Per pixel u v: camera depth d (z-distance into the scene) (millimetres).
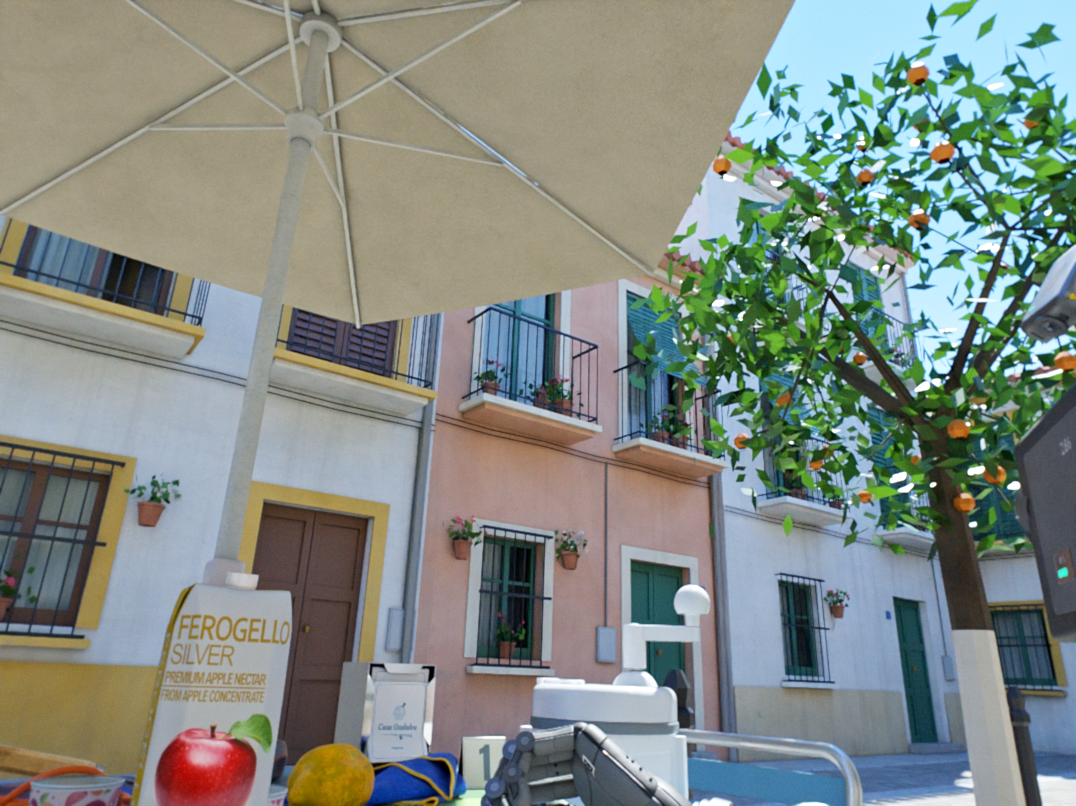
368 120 2104
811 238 2751
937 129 2825
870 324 4002
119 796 688
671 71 1674
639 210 2149
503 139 2067
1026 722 3980
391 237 2458
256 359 1534
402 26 1815
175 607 512
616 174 2041
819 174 2529
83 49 1787
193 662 474
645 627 828
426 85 1973
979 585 2837
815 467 4189
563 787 617
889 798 6419
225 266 2511
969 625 2784
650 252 2323
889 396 3198
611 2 1571
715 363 3222
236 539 1414
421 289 2637
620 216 2206
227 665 484
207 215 2330
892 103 2614
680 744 760
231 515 1420
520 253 2427
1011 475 3226
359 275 2636
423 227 2398
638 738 734
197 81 1962
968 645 2772
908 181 2729
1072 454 919
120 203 2253
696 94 1707
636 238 2280
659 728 747
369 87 1716
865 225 3746
